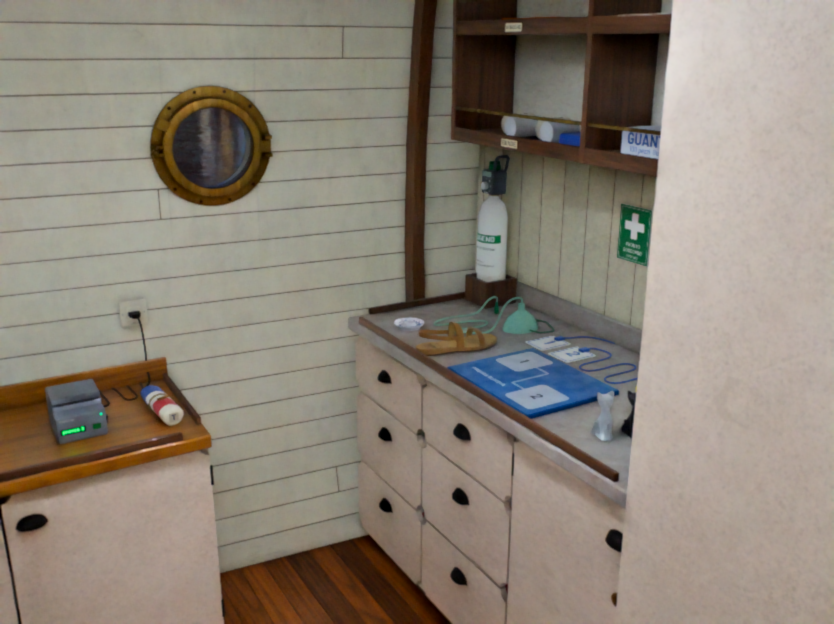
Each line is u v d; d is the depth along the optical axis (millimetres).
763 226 1198
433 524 2452
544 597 2004
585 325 2568
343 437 2997
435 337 2353
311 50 2550
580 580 1867
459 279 3071
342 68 2614
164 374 2533
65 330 2510
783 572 1264
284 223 2716
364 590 2771
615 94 2126
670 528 1461
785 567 1259
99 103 2348
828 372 1145
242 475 2853
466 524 2280
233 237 2657
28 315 2454
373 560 2932
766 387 1238
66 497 2064
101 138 2387
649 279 1411
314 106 2623
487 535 2191
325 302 2859
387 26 2623
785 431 1221
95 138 2380
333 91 2631
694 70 1261
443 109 2824
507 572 2137
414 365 2348
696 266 1318
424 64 2681
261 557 2914
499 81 2668
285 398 2873
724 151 1237
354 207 2806
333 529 3021
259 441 2860
